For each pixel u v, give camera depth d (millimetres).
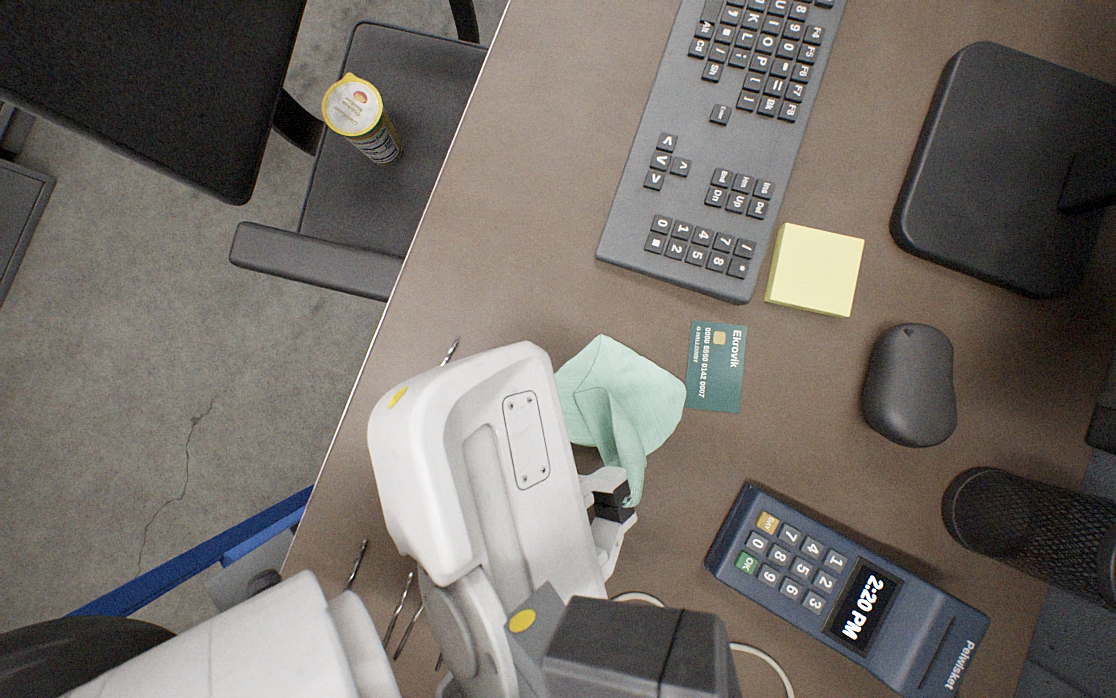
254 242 412
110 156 1100
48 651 125
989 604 318
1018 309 328
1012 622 318
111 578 1053
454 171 333
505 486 133
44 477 1064
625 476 193
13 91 311
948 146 319
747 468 323
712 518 321
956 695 311
